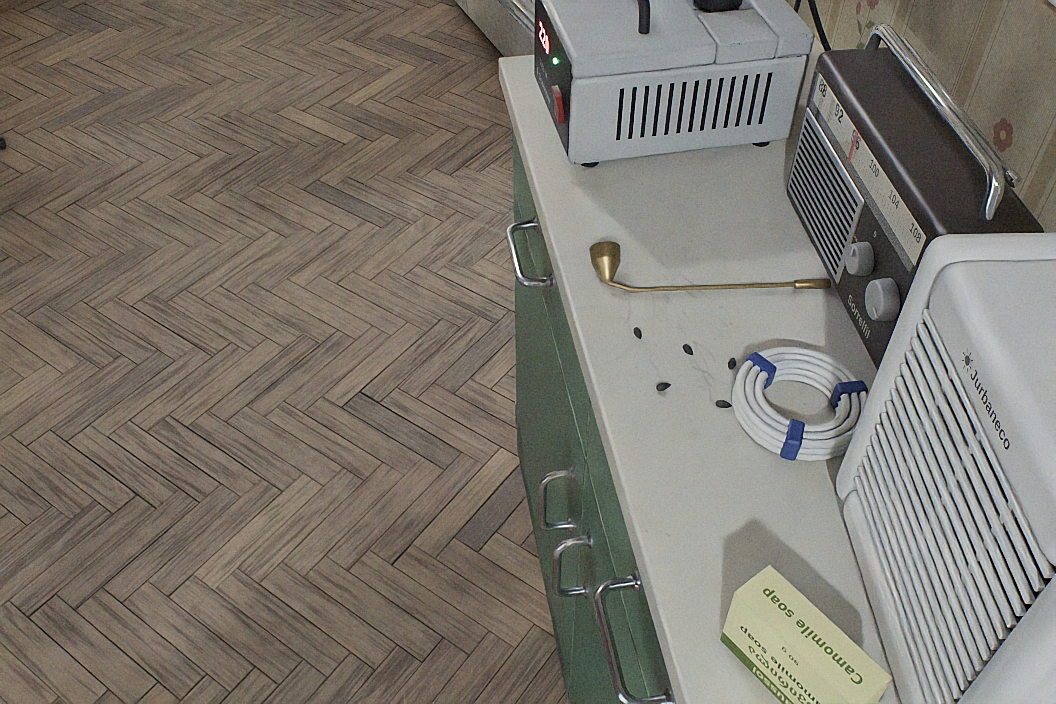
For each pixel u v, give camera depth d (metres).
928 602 0.507
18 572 1.525
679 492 0.659
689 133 0.915
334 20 2.845
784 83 0.896
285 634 1.449
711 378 0.735
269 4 2.919
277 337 1.900
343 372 1.833
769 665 0.545
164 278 2.025
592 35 0.862
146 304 1.968
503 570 1.527
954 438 0.467
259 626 1.458
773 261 0.832
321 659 1.421
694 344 0.761
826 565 0.618
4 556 1.546
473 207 2.199
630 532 0.657
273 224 2.155
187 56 2.694
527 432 1.395
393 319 1.937
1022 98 0.771
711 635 0.584
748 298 0.799
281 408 1.768
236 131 2.424
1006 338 0.433
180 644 1.438
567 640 1.213
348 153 2.354
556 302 0.966
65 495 1.630
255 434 1.724
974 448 0.448
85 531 1.579
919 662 0.516
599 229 0.864
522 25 2.485
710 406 0.714
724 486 0.663
